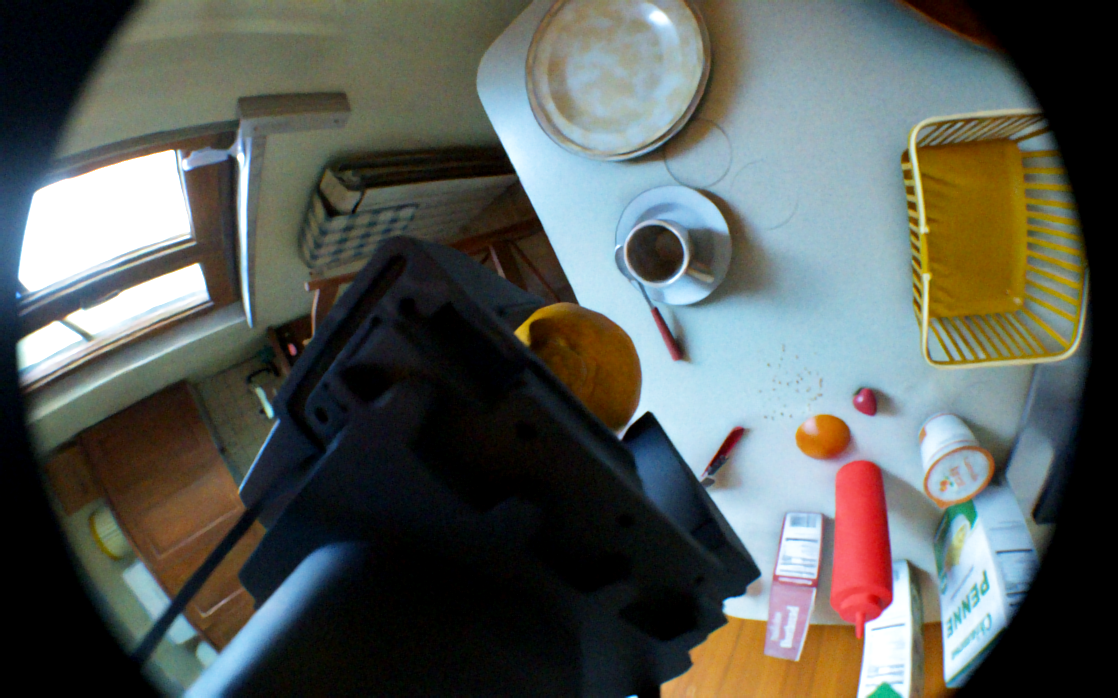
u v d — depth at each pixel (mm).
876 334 241
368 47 415
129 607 775
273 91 381
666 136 276
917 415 232
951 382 202
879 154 190
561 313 139
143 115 235
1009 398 163
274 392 1513
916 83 146
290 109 409
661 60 256
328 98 461
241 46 269
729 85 238
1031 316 124
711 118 260
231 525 1279
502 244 686
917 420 232
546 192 392
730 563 67
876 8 136
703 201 285
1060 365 116
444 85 620
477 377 53
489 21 483
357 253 998
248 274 810
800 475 331
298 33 312
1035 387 138
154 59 185
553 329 131
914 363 224
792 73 204
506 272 681
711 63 237
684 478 92
